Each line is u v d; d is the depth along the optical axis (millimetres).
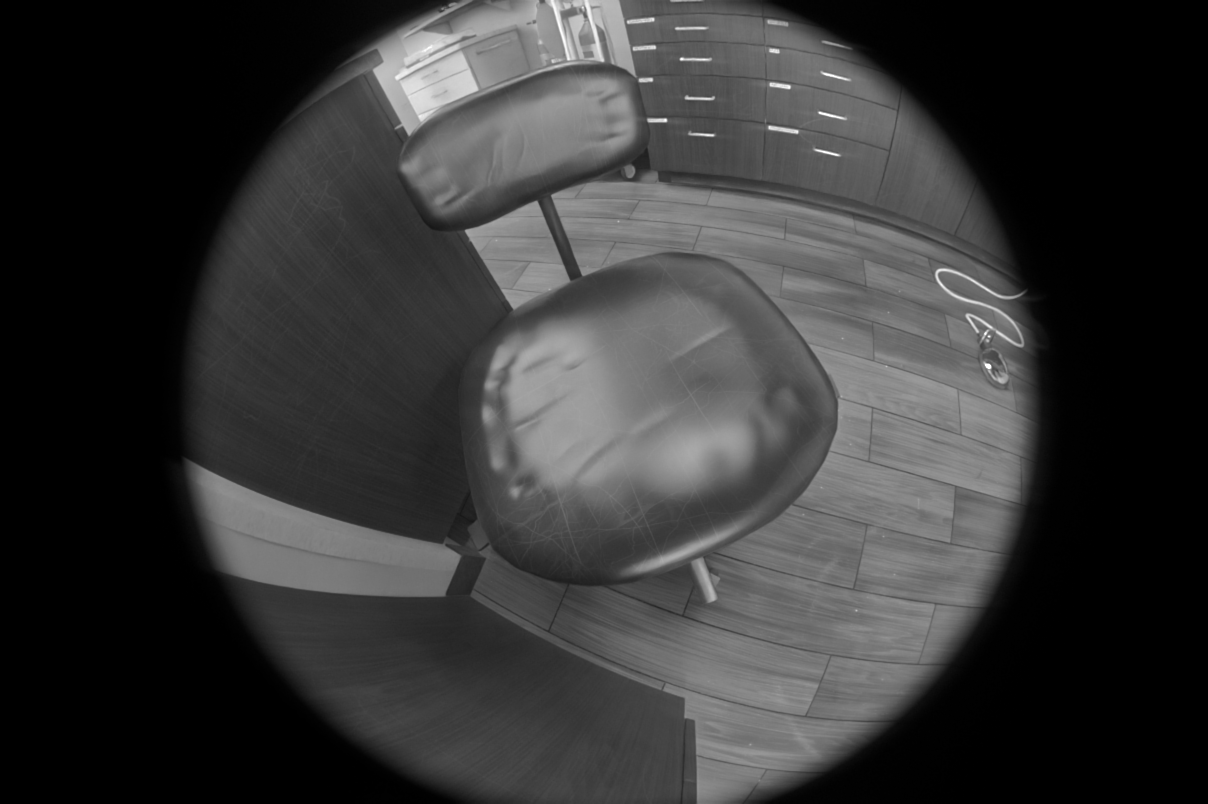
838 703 462
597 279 424
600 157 365
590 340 380
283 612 250
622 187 1415
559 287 435
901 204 886
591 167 374
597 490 301
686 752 332
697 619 632
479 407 376
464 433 375
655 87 925
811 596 598
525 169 356
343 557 405
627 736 352
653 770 272
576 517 295
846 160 872
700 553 275
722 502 277
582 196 1439
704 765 461
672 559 272
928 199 796
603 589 700
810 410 297
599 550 279
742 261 1059
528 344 396
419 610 513
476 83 1123
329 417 414
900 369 777
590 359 371
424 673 327
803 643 555
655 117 1040
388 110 330
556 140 339
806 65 640
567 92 297
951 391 705
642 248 1176
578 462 319
